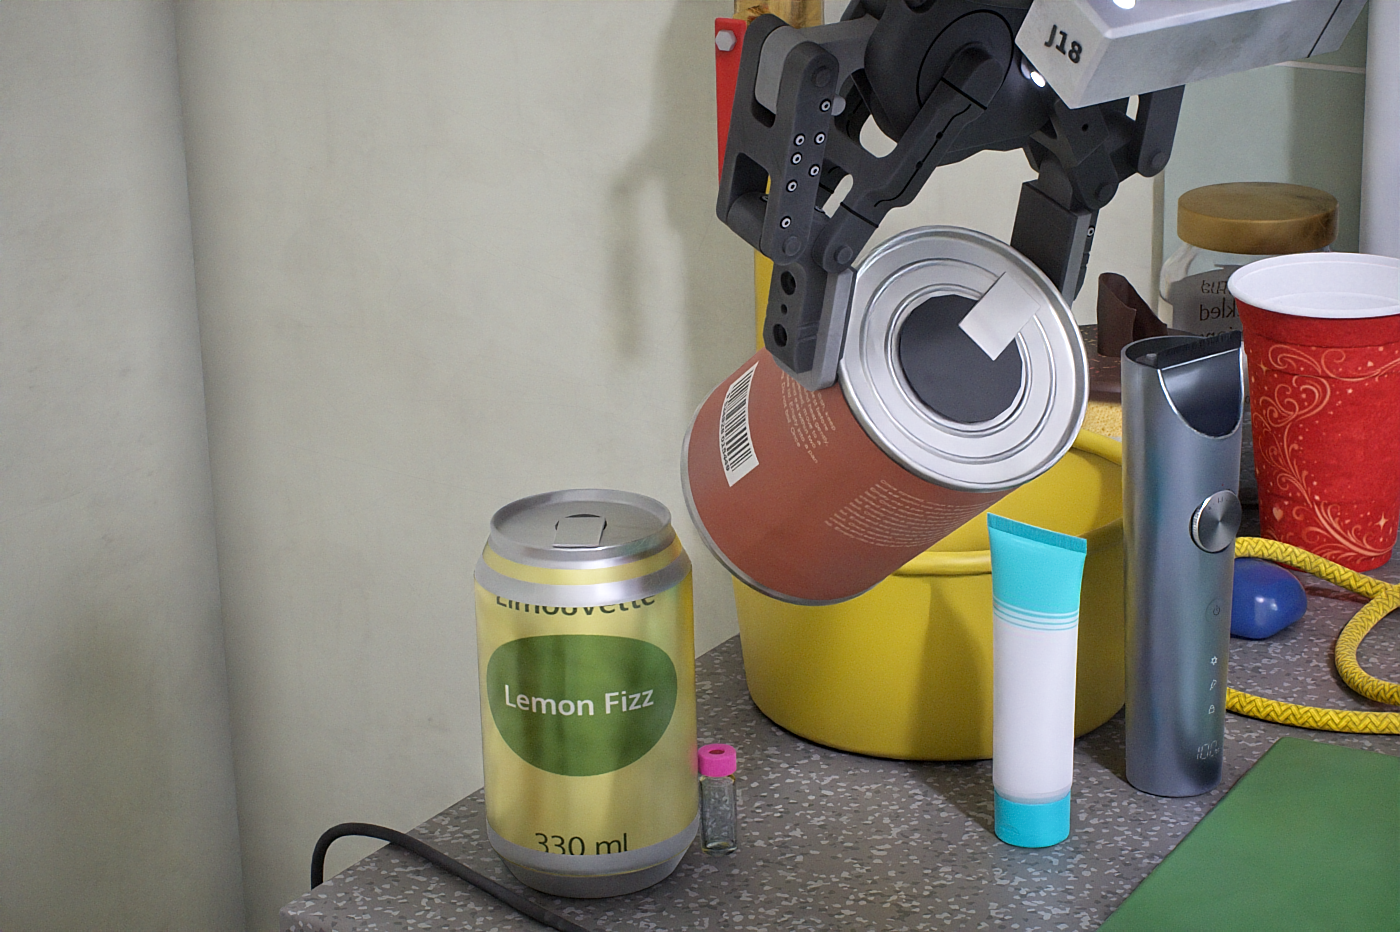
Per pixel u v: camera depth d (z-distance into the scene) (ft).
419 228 5.645
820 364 2.877
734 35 4.825
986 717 3.591
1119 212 4.905
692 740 3.331
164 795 6.121
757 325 5.088
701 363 5.403
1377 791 3.437
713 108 5.245
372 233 5.705
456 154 5.554
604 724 3.241
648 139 5.331
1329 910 3.183
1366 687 3.733
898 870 3.375
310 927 3.305
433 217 5.621
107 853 6.013
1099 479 3.872
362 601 5.971
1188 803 3.512
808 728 3.663
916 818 3.491
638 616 3.220
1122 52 2.510
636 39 5.287
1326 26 2.652
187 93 5.843
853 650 3.579
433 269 5.654
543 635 3.215
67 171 5.646
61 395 5.721
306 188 5.757
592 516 3.311
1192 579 3.436
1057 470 3.921
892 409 2.904
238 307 5.926
